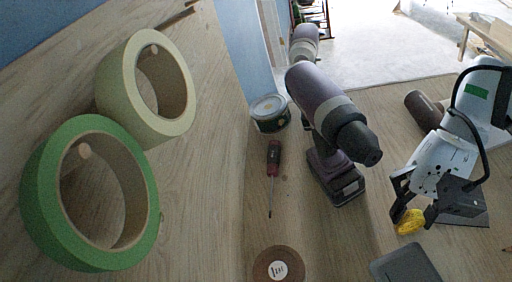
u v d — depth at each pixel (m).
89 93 0.100
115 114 0.112
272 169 0.482
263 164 0.516
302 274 0.310
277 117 0.564
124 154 0.108
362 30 3.190
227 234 0.325
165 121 0.156
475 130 0.293
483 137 0.333
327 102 0.299
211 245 0.265
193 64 0.321
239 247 0.352
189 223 0.230
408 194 0.374
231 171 0.418
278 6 2.186
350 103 0.307
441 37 3.160
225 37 0.666
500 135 0.605
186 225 0.222
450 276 0.369
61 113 0.068
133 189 0.115
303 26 0.500
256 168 0.506
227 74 0.486
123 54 0.110
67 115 0.074
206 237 0.260
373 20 3.499
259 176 0.491
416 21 3.560
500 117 0.330
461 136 0.346
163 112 0.190
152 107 0.202
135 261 0.081
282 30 2.339
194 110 0.207
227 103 0.465
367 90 0.742
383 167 0.537
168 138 0.160
